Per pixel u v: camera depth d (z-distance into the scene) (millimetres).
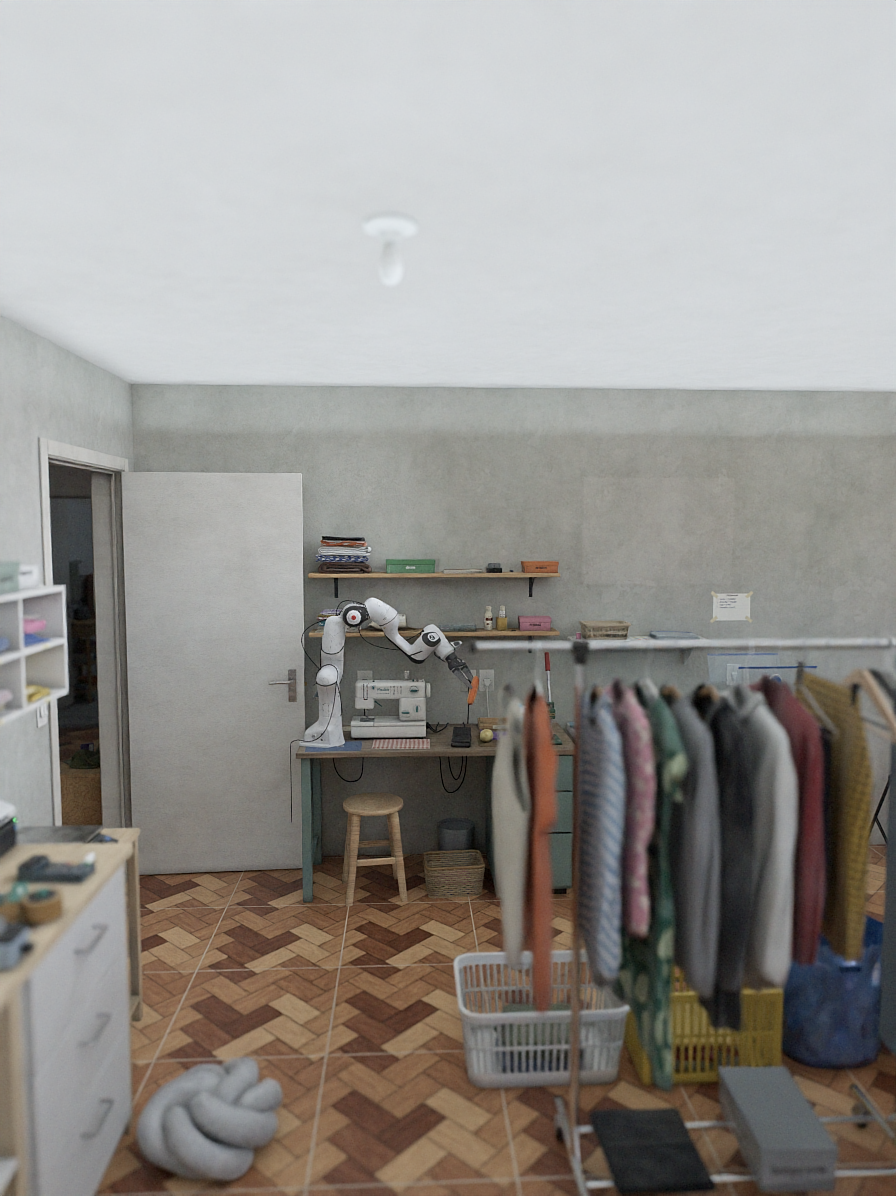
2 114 1537
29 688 2671
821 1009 2786
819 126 1581
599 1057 2718
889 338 3334
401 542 4538
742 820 1989
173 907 4018
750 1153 2239
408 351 3583
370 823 4654
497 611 4598
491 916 3927
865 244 2235
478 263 2397
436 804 4666
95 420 3885
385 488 4510
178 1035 3002
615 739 1986
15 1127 1785
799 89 1448
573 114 1536
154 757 4333
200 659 4318
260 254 2319
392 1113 2602
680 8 1223
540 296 2736
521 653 4624
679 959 2132
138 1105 2637
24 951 1794
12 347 3065
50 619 2742
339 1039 2979
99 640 4305
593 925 2137
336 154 1700
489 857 4400
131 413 4397
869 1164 2394
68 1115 2023
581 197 1920
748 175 1800
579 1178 2207
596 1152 2440
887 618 4723
